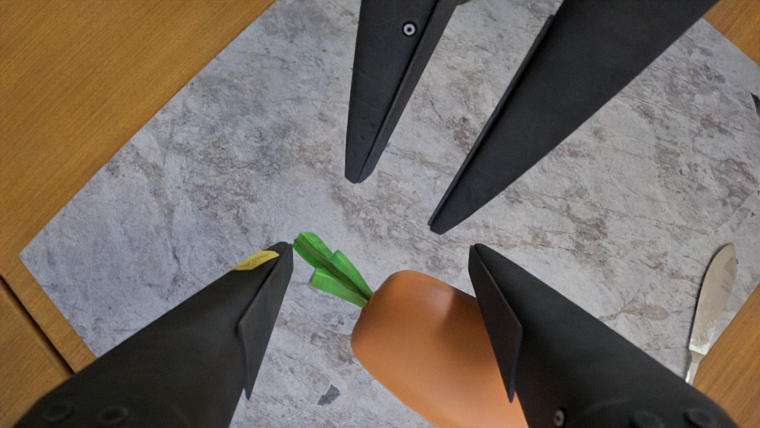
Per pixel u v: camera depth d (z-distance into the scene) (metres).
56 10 0.376
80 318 0.326
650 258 0.314
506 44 0.348
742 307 0.306
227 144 0.344
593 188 0.325
